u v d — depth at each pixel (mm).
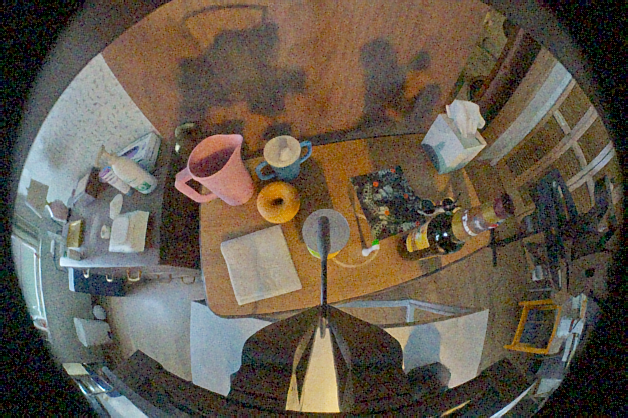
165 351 839
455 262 368
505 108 779
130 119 401
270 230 396
